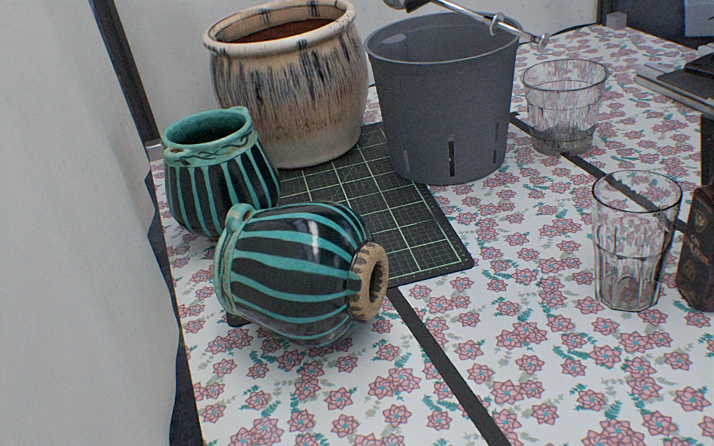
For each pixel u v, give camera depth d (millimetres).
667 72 1075
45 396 302
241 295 649
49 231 349
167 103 1198
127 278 595
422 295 746
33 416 283
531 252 782
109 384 376
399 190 942
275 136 981
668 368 609
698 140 939
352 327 659
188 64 1176
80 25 837
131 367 539
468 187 926
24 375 286
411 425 597
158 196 1044
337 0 1042
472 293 736
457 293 740
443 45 1011
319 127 978
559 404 593
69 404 324
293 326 625
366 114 1190
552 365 632
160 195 1046
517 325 684
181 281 840
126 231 638
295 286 608
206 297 804
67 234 442
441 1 616
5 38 440
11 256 293
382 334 702
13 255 295
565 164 939
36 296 309
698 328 644
